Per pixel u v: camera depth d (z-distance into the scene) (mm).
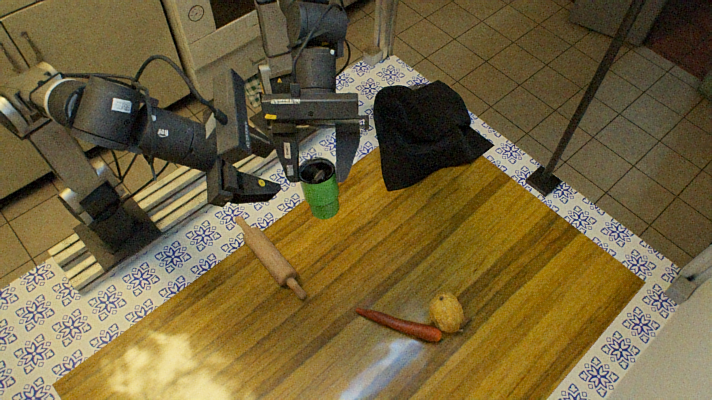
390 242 1189
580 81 2527
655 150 2320
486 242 1197
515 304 1121
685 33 2731
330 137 1341
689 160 2297
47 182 2135
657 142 2344
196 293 1111
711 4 2862
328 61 763
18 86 718
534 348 1072
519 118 2392
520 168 1309
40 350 1040
